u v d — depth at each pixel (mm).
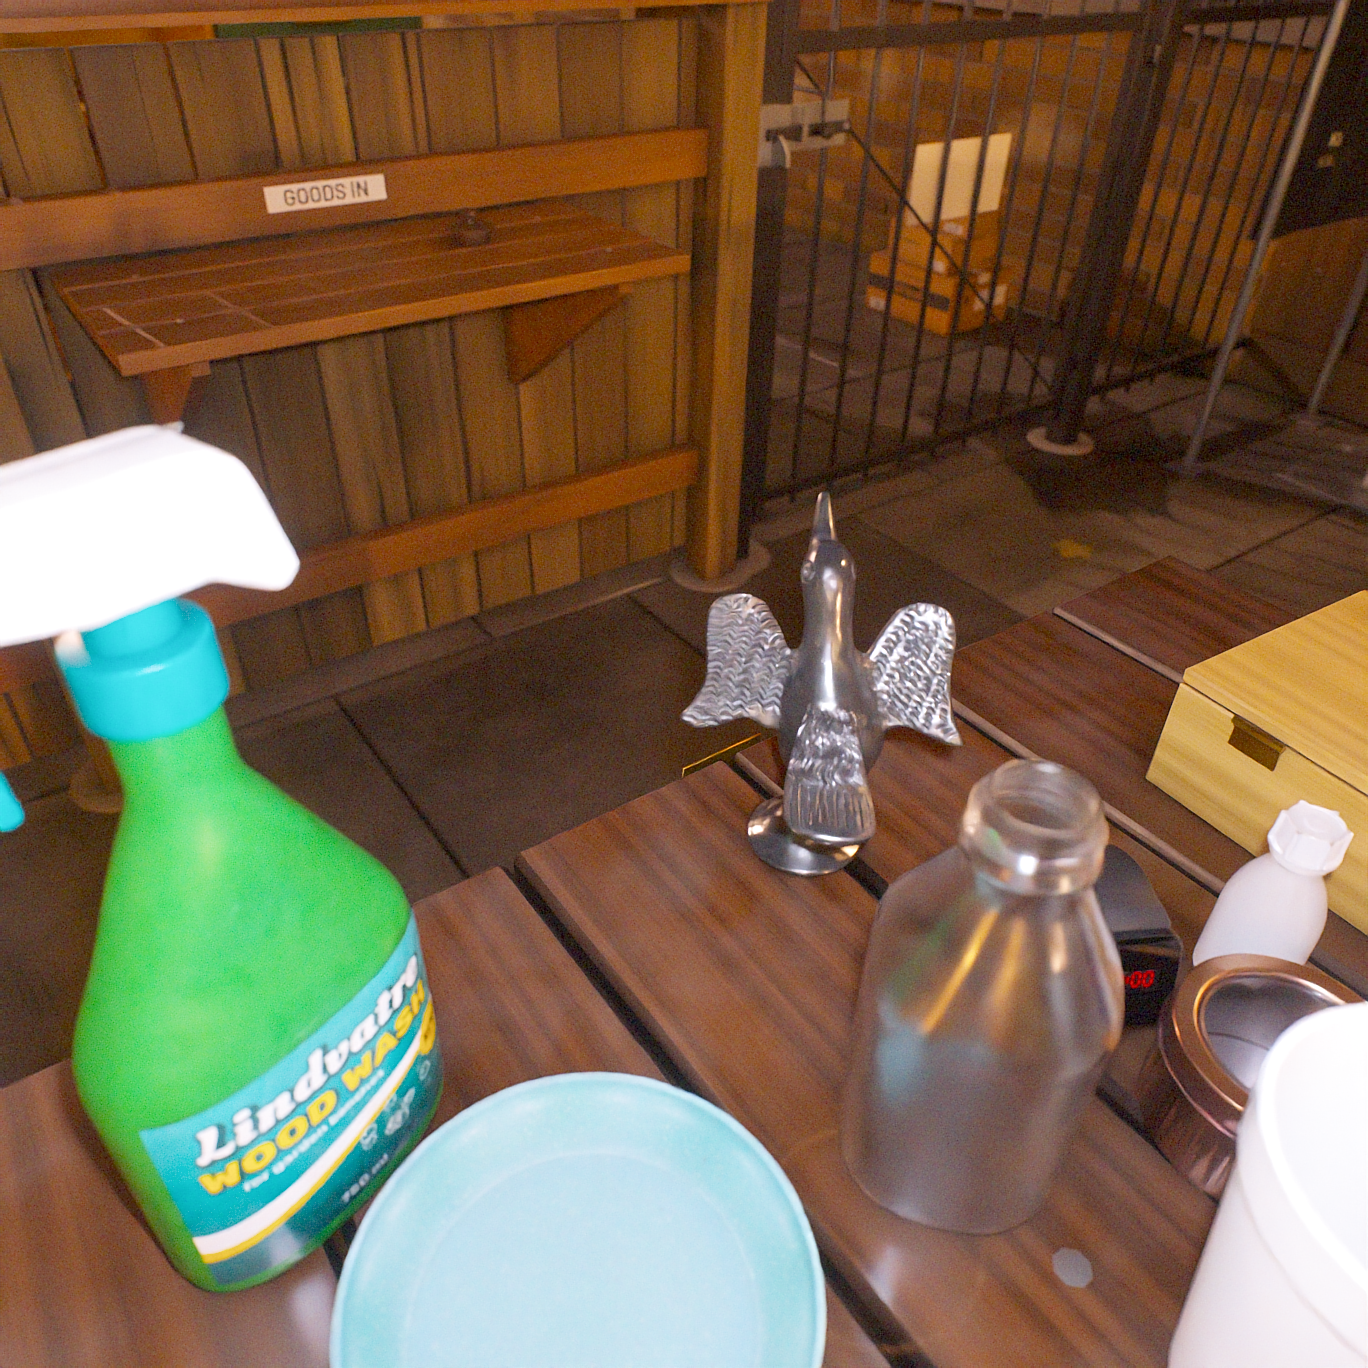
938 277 3311
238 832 273
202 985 280
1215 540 2352
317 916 304
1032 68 2057
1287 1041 273
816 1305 323
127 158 1297
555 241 1426
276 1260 342
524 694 1859
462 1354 329
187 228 1338
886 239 4003
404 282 1278
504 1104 377
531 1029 429
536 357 1643
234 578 251
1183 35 2905
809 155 4170
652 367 1907
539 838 1582
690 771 562
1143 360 3246
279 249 1369
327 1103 327
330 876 308
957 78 1959
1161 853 521
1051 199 3390
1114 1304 350
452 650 1960
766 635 464
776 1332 332
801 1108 404
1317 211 2432
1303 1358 256
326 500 1673
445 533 1785
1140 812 538
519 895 486
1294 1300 251
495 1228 360
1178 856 516
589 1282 347
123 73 1253
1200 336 3147
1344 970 464
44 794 1639
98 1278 350
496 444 1800
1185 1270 360
